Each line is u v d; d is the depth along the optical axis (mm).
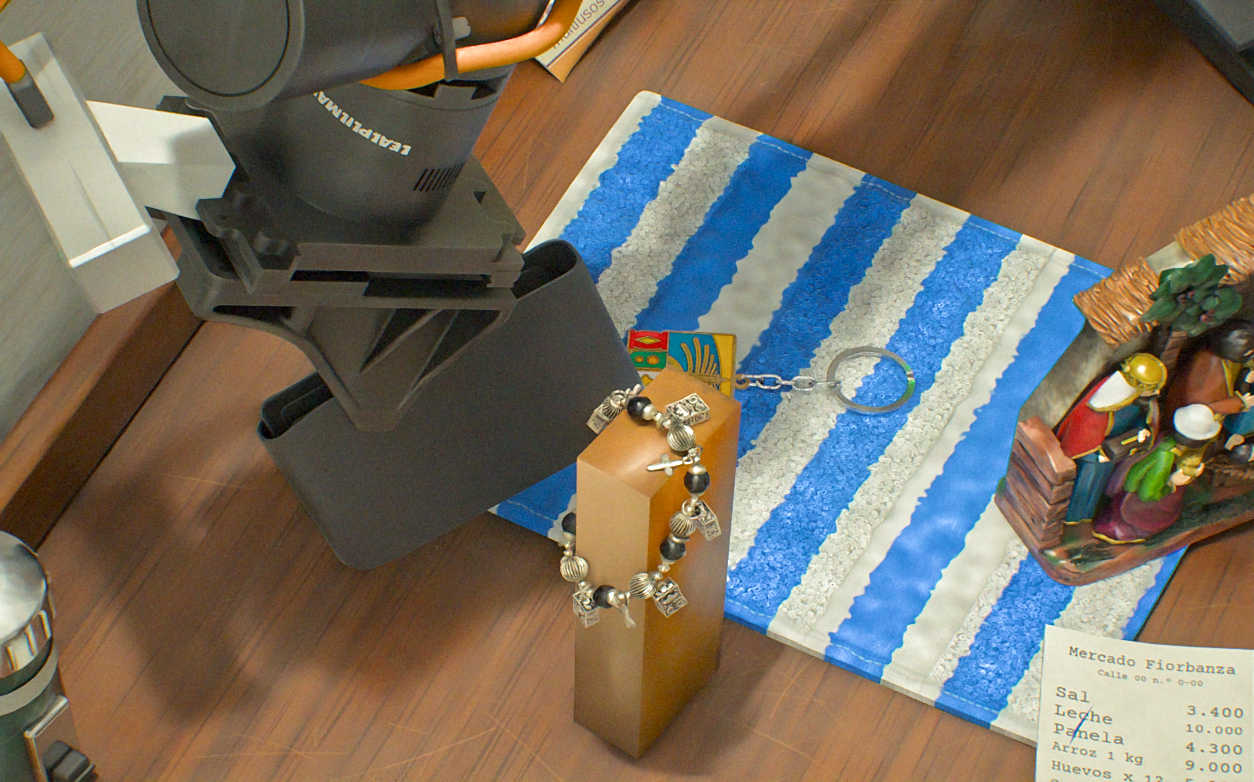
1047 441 1097
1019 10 1308
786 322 1202
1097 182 1252
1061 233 1236
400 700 1104
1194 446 1106
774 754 1094
